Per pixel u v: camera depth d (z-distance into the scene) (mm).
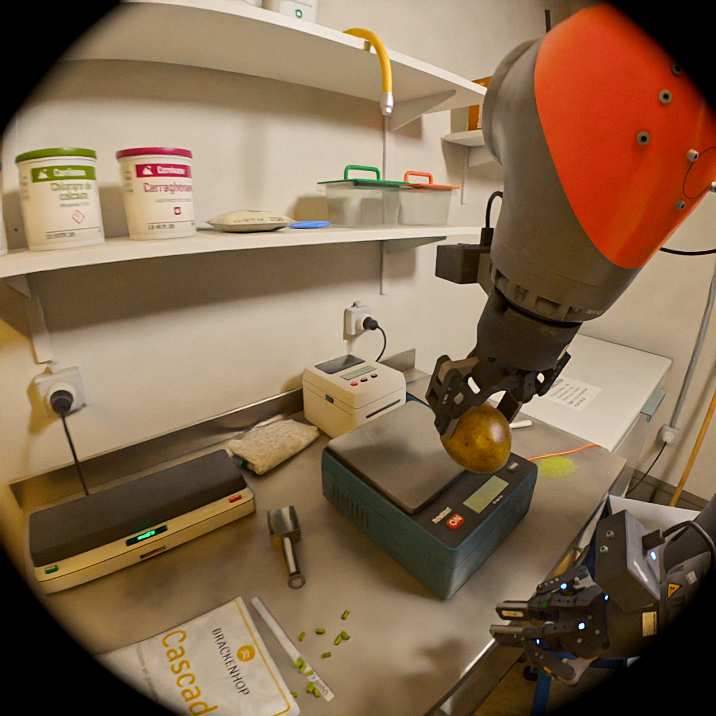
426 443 648
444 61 991
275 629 444
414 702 361
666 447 1508
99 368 651
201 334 767
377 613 471
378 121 907
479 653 414
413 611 473
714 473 1352
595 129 161
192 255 712
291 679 385
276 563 544
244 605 446
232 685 344
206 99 642
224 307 784
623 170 163
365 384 801
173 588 490
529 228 218
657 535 253
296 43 530
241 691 339
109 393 674
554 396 1098
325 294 949
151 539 529
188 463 655
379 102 892
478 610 471
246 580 513
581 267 209
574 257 207
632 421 976
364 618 464
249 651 387
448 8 943
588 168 173
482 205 1288
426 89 762
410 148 1000
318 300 940
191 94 623
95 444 677
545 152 187
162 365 730
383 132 925
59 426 625
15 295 531
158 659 358
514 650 932
